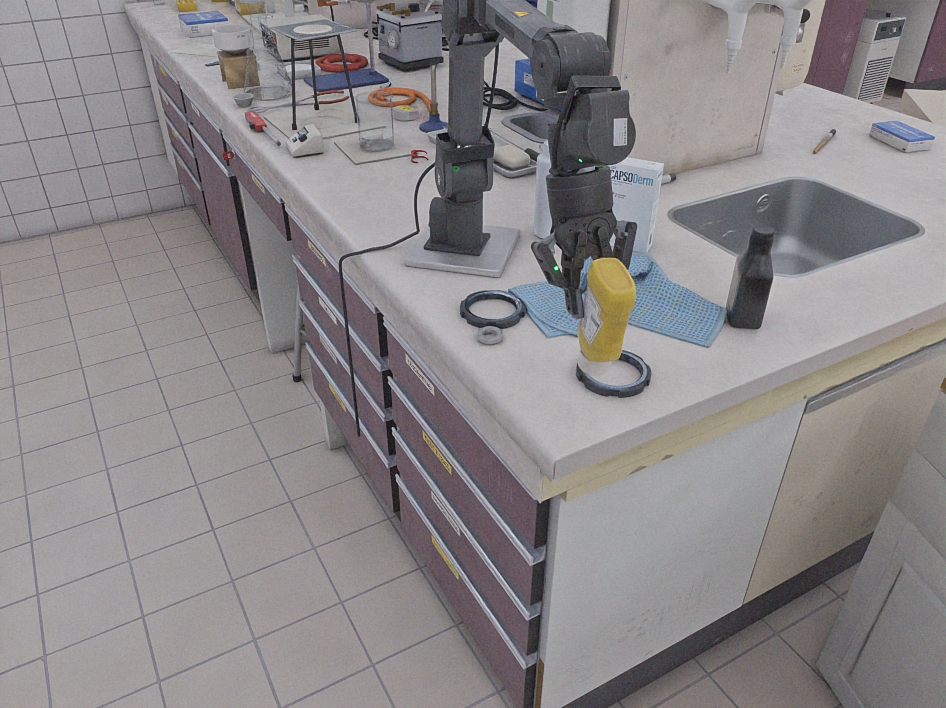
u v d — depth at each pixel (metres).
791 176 1.617
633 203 1.295
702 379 1.034
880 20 4.445
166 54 2.527
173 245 3.322
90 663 1.685
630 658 1.387
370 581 1.865
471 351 1.088
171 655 1.700
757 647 1.717
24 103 3.121
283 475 2.165
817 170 1.644
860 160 1.692
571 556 1.110
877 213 1.492
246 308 2.898
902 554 1.375
